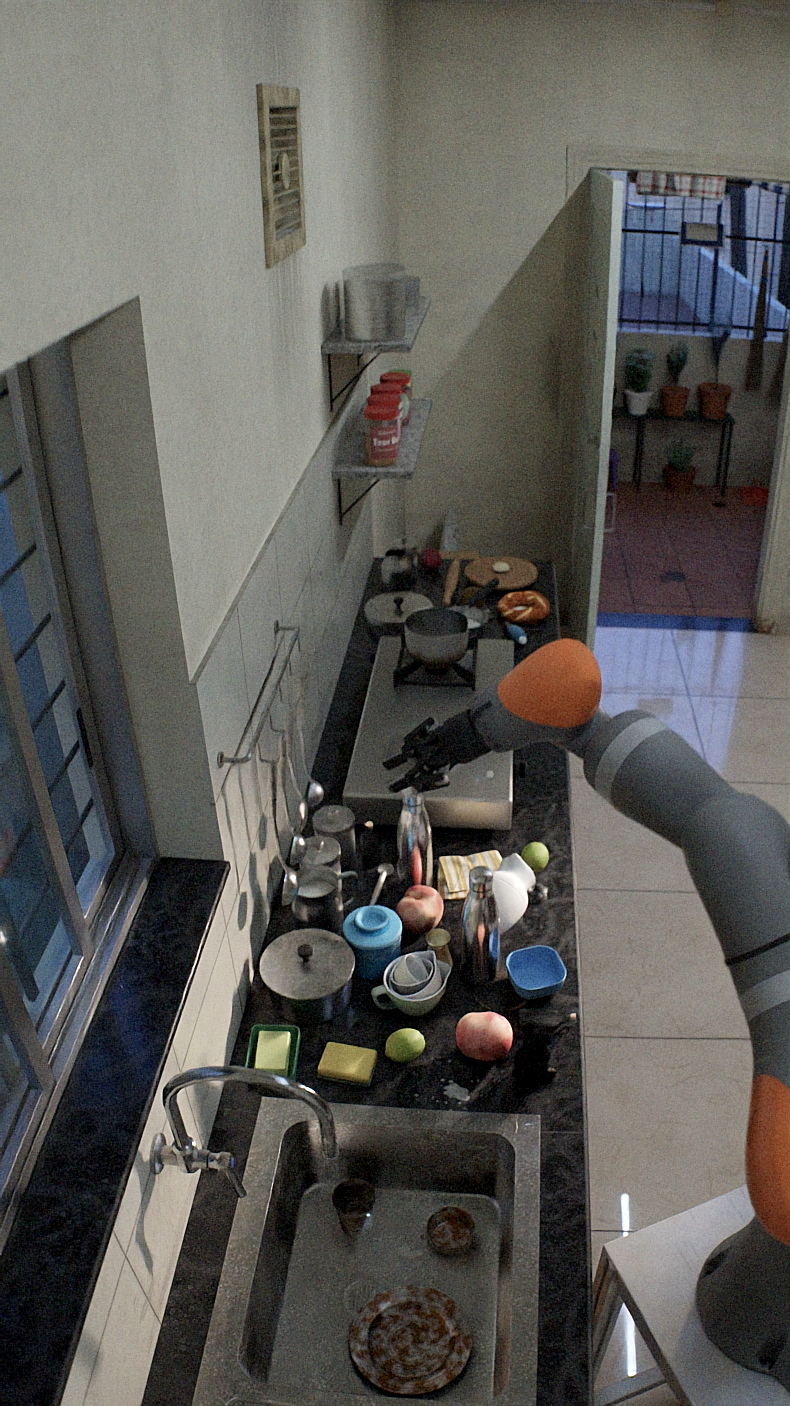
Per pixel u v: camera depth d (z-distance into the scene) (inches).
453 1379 52.92
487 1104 62.52
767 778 145.76
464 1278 58.77
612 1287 53.19
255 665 70.43
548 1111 61.89
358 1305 57.24
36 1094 46.01
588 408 151.13
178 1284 51.67
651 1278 50.58
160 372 48.66
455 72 135.72
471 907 67.22
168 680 56.62
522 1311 50.21
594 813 140.02
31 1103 45.54
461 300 155.73
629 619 188.05
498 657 102.61
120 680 56.15
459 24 131.50
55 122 33.67
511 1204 57.62
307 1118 61.64
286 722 70.18
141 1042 51.18
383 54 121.85
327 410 96.28
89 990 53.81
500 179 144.44
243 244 62.08
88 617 54.00
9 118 30.16
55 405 47.41
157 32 42.48
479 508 175.39
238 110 57.83
